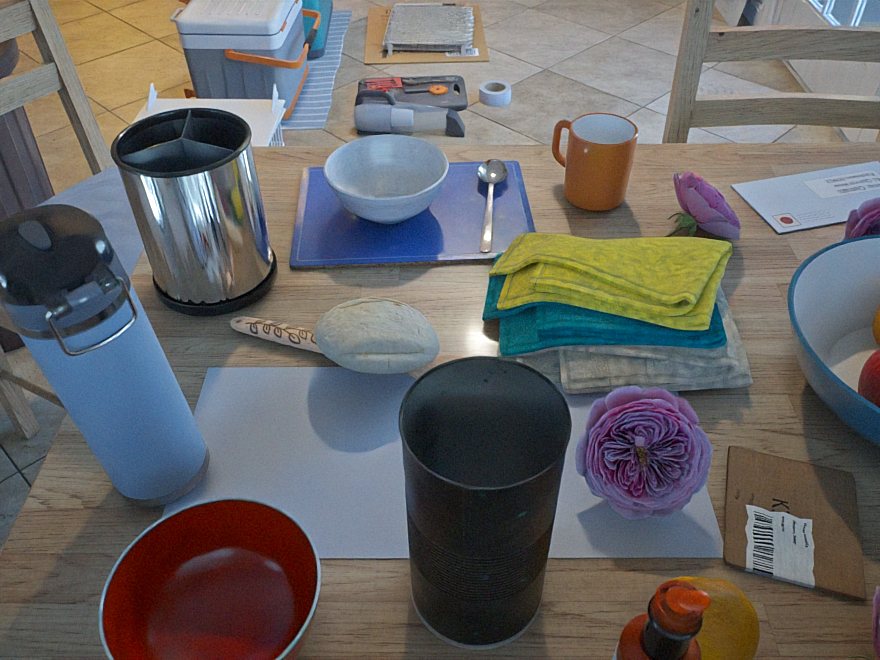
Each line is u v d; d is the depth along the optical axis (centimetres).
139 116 225.8
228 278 80.2
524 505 43.8
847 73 257.5
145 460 59.8
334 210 96.0
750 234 92.5
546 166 104.3
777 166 103.7
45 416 173.2
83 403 54.9
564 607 58.0
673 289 74.8
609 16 341.9
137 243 129.5
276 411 72.4
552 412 48.3
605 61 307.6
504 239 91.2
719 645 49.7
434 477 42.8
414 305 83.5
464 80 296.2
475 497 42.5
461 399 51.4
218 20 248.1
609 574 59.9
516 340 76.2
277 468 67.6
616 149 89.9
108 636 49.9
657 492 62.4
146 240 78.1
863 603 58.0
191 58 256.6
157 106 230.4
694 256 78.4
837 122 131.9
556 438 48.8
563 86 291.6
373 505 64.7
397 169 97.8
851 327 78.1
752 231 92.9
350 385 74.8
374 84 286.6
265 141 214.1
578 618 57.3
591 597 58.5
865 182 100.0
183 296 81.1
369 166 97.4
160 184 71.6
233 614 56.5
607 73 299.5
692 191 85.8
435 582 51.1
